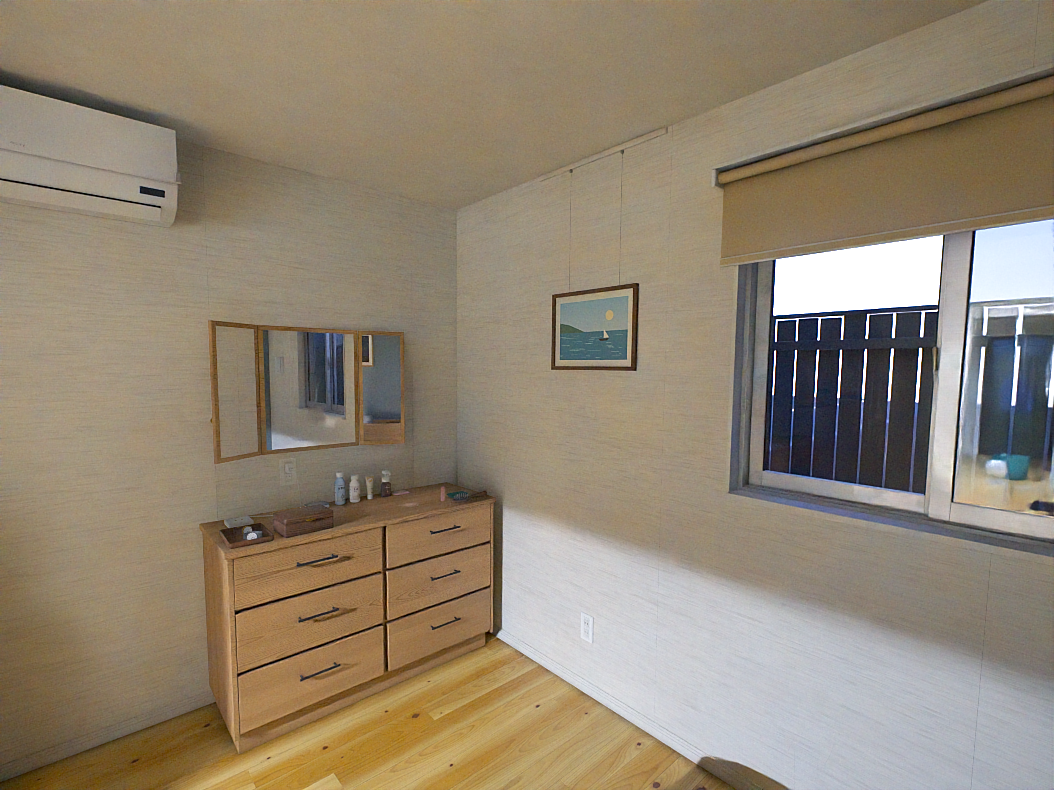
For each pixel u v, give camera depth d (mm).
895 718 1398
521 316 2459
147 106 1715
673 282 1840
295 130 1881
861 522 1412
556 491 2339
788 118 1527
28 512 1757
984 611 1250
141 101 1682
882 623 1410
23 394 1729
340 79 1543
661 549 1933
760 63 1444
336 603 2053
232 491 2171
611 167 2020
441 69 1486
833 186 1433
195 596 2107
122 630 1952
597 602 2186
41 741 1819
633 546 2030
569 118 1772
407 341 2671
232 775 1788
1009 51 1170
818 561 1525
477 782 1767
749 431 1753
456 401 2900
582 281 2161
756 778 1700
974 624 1265
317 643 2012
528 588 2518
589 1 1205
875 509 1470
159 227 1944
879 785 1435
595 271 2106
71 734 1873
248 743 1904
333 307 2403
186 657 2100
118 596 1937
